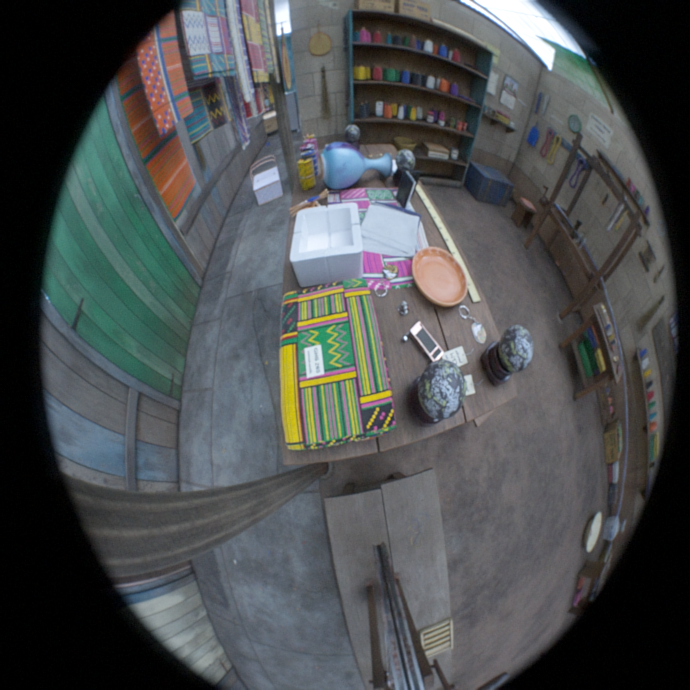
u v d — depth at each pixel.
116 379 0.465
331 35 0.810
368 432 0.281
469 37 0.604
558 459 0.830
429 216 0.592
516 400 1.072
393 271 0.482
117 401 0.446
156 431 0.739
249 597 0.552
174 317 1.101
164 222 0.913
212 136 1.358
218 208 1.762
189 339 1.283
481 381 0.371
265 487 0.302
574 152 0.592
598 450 0.708
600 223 0.764
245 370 1.190
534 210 1.638
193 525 0.103
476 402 0.354
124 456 0.396
